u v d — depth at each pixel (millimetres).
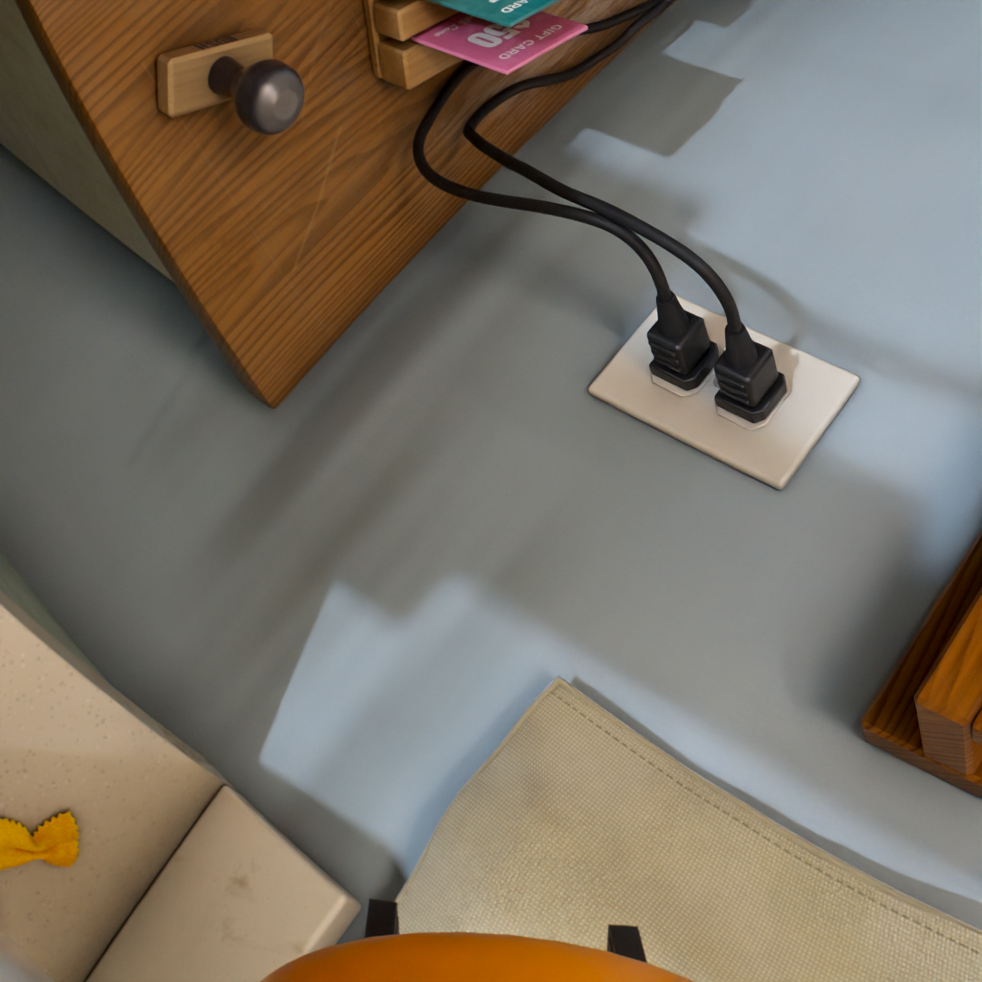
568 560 541
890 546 541
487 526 554
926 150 701
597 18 708
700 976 378
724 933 400
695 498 561
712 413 584
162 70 438
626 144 718
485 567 539
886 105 728
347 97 555
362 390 609
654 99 743
